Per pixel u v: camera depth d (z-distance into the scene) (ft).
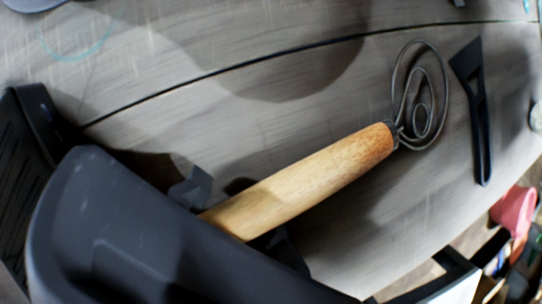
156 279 0.288
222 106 0.593
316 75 0.630
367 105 0.678
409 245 0.823
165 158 0.584
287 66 0.610
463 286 1.408
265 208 0.536
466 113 0.785
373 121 0.691
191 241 0.360
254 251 0.443
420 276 4.495
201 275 0.333
